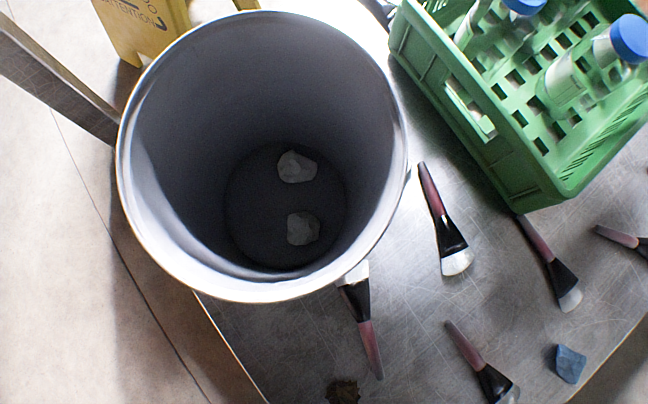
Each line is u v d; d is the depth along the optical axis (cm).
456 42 45.5
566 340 44.5
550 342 44.5
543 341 44.5
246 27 26.5
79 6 80.8
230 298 21.8
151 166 27.5
